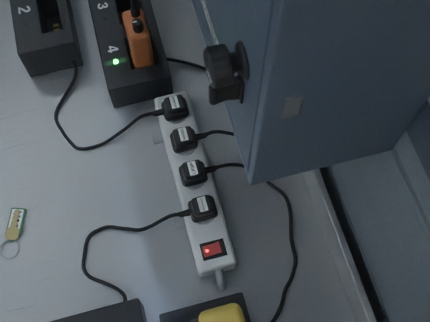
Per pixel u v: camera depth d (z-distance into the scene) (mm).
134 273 828
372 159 677
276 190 876
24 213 863
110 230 855
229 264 797
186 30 1006
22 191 882
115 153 908
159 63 905
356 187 755
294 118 469
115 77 895
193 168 819
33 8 940
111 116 936
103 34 930
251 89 465
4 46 995
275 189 876
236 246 843
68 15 934
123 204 872
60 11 937
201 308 759
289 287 817
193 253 809
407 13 369
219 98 507
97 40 926
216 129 924
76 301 812
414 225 606
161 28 1008
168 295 814
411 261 637
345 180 792
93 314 744
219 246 797
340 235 787
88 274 822
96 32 932
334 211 802
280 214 863
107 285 812
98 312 745
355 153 587
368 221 741
